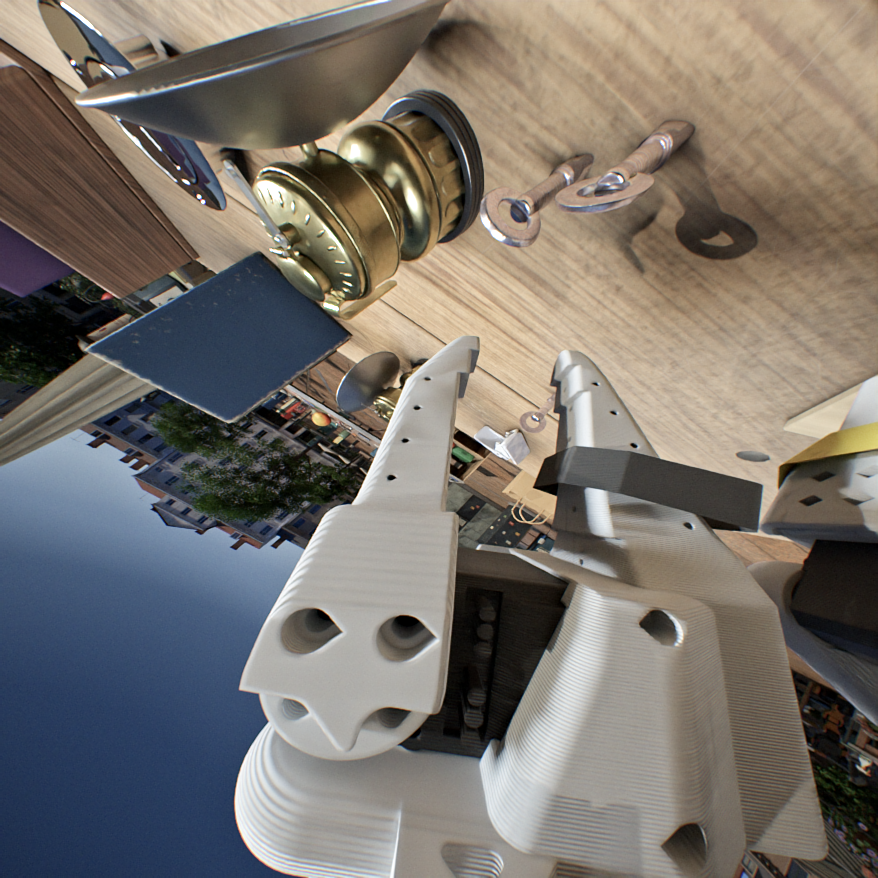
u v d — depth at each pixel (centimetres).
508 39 8.3
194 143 15.3
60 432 168.7
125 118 6.7
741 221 9.1
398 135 9.7
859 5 5.7
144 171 26.3
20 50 20.3
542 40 8.0
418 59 9.7
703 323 12.5
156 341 26.0
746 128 7.6
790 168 7.7
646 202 9.9
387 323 27.8
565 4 7.3
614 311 14.2
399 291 22.1
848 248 8.5
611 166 9.6
